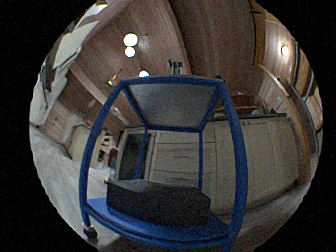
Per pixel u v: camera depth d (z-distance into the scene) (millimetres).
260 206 301
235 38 901
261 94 1091
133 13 926
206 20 845
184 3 564
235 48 1096
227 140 694
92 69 2214
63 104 1839
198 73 2293
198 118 591
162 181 675
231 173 553
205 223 148
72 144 1214
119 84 334
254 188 407
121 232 76
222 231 94
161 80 334
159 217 165
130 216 157
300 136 271
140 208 177
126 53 2511
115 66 2755
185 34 1381
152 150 879
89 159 185
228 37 973
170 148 807
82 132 1337
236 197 138
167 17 1039
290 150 362
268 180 380
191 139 793
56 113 1442
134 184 293
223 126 767
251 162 525
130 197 193
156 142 880
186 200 195
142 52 2529
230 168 575
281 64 757
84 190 125
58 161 388
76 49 697
